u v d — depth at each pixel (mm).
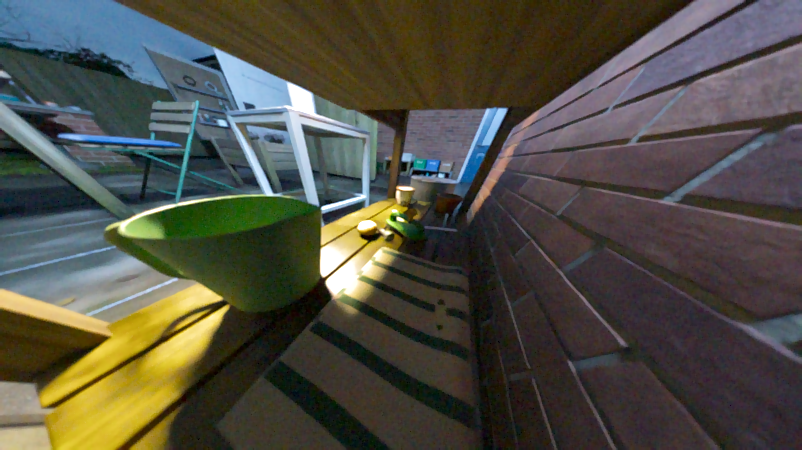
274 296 189
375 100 297
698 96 146
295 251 178
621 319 136
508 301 298
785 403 72
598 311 156
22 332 126
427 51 150
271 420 122
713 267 103
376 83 227
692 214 121
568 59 144
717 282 99
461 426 121
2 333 120
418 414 129
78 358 149
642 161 169
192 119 884
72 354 150
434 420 124
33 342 131
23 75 2078
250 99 2088
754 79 118
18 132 529
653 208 145
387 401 137
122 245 149
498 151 558
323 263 305
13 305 123
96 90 2494
